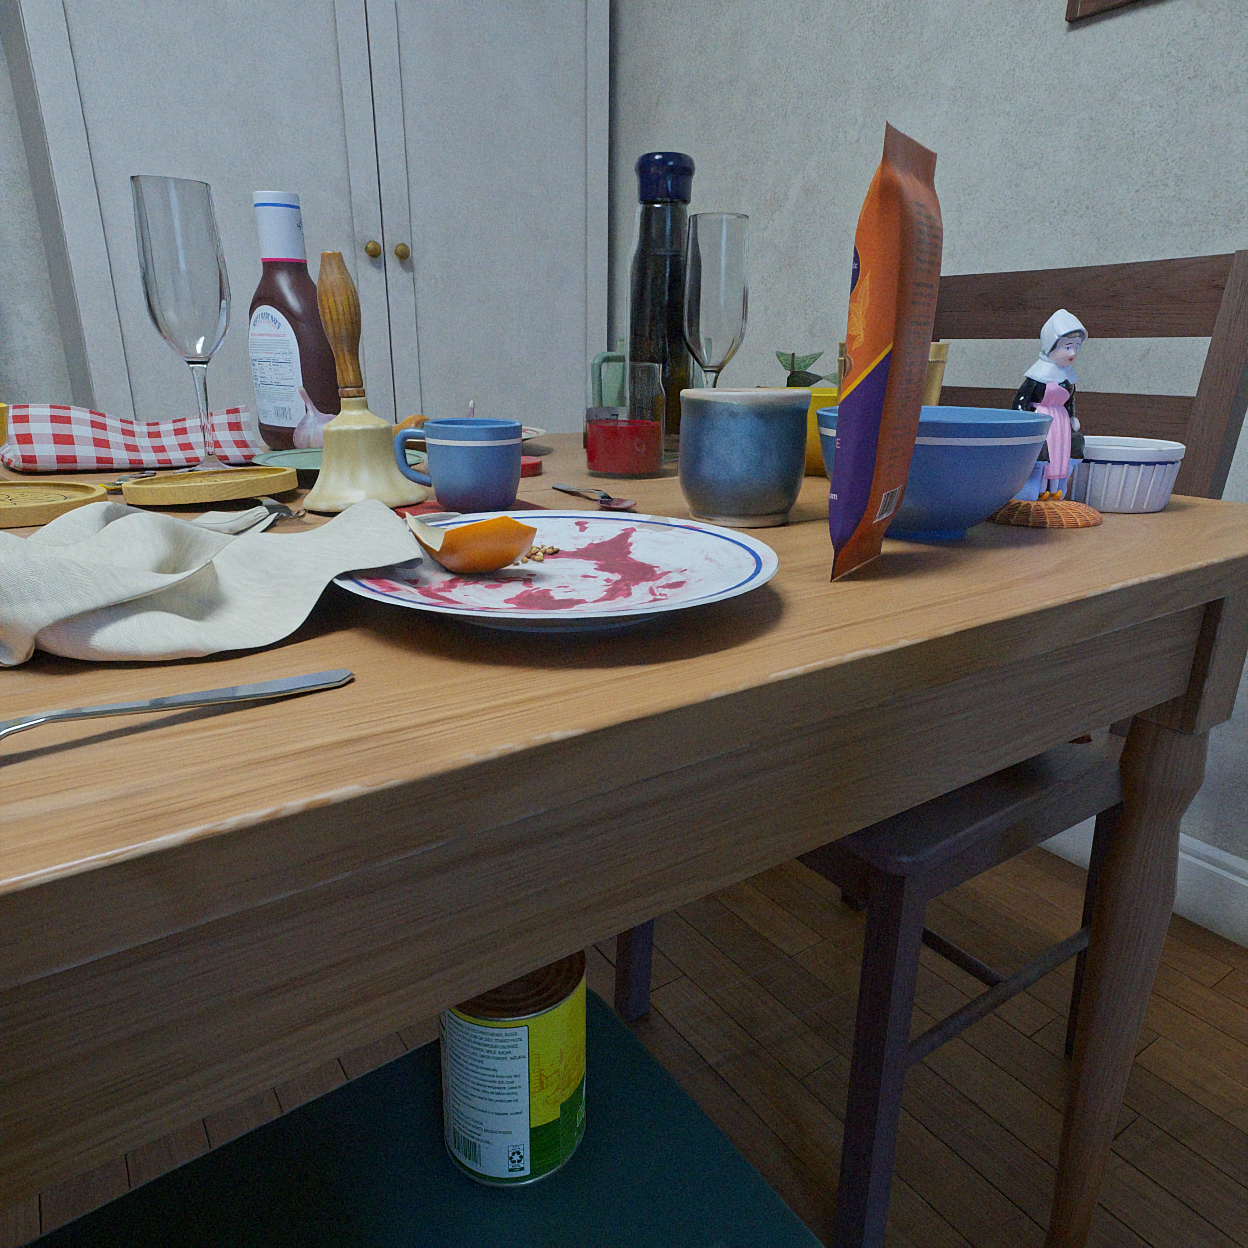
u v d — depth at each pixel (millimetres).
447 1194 437
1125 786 689
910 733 450
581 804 334
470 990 326
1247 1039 1163
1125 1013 726
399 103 1898
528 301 2187
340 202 1887
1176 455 608
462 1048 423
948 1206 928
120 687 286
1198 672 625
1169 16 1246
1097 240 1362
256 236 1814
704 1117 482
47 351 2146
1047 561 476
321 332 832
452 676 299
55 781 225
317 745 246
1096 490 619
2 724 235
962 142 1516
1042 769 885
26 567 291
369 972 299
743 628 355
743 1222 426
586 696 283
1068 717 543
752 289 1977
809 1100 1048
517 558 396
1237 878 1332
